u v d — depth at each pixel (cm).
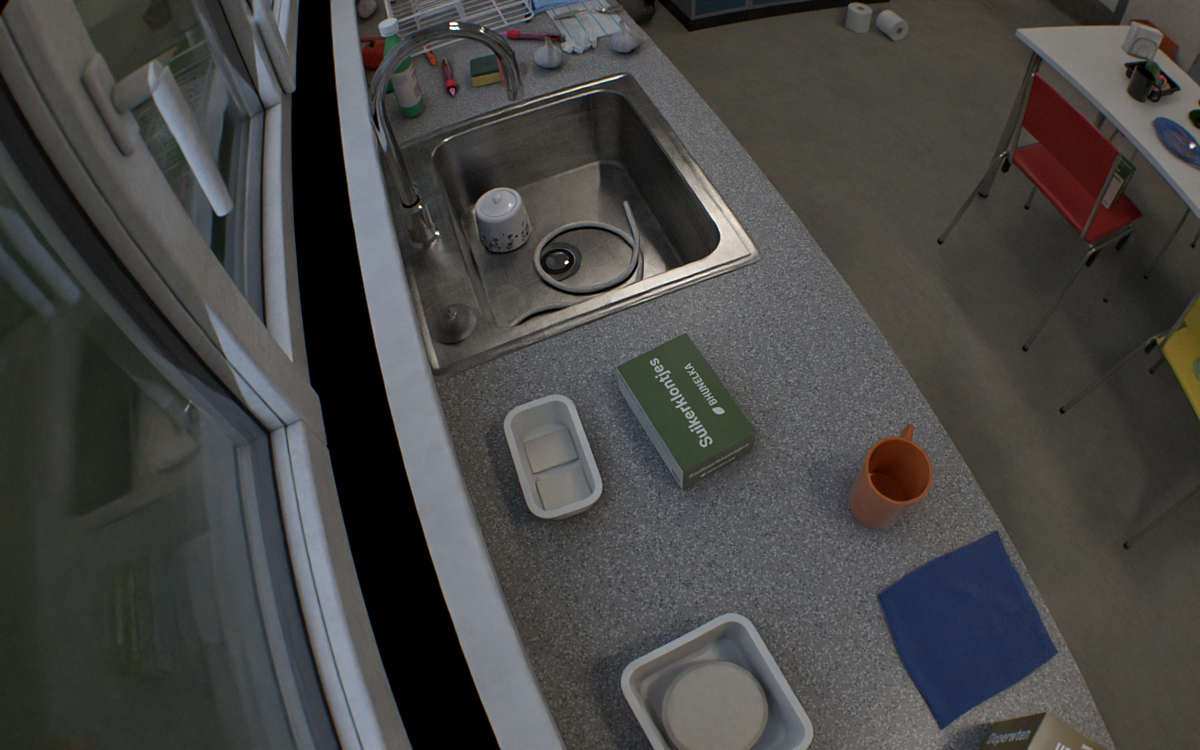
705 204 105.5
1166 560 162.4
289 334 65.8
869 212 228.4
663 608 75.5
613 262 121.9
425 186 109.2
